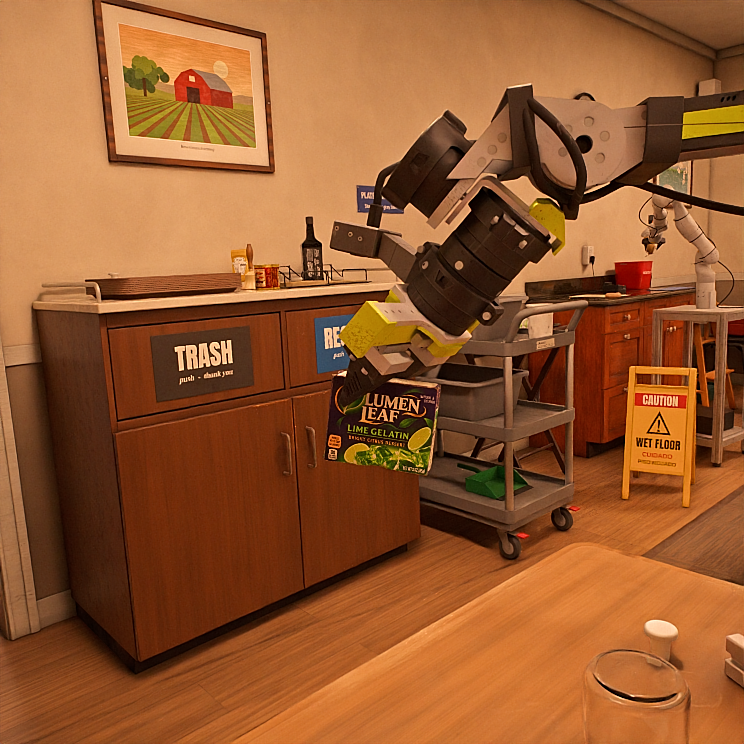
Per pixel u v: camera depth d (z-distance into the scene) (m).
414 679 0.651
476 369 3.027
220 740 1.650
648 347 4.005
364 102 2.969
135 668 1.935
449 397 2.724
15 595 2.144
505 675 0.651
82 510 2.052
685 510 2.978
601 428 3.715
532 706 0.604
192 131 2.417
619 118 0.427
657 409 3.106
